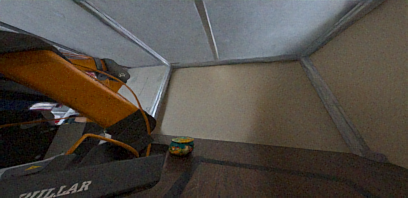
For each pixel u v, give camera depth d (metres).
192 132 0.602
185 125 0.633
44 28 1.439
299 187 0.217
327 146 0.450
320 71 0.587
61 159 0.084
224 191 0.200
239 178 0.240
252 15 1.144
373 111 0.378
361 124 0.416
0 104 0.159
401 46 0.308
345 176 0.262
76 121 0.297
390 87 0.334
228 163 0.307
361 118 0.415
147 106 1.862
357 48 0.412
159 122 0.681
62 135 0.157
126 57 2.190
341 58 0.473
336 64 0.497
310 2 0.991
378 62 0.357
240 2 1.012
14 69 0.119
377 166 0.319
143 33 1.473
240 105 0.627
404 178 0.261
